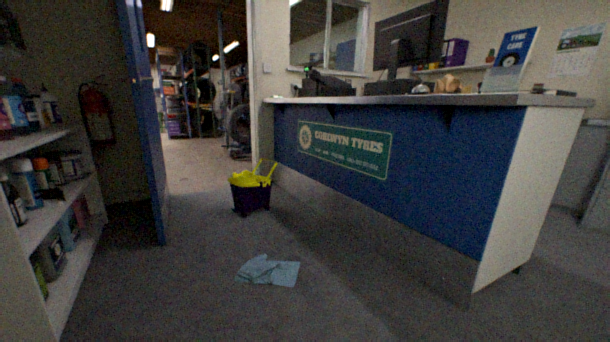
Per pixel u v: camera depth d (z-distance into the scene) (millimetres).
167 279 1327
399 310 1156
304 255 1561
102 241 1672
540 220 1301
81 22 1856
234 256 1537
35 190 1141
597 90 2238
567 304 1211
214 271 1397
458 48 3009
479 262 1074
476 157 1030
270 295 1231
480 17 2935
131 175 2294
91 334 1008
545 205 1270
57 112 1522
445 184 1159
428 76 3577
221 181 2987
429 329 1060
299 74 2786
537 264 1517
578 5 2268
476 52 3018
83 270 1338
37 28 1761
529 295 1264
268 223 1967
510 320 1113
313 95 2285
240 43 7044
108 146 2149
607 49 2159
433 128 1174
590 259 1578
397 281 1346
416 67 3418
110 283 1290
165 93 5905
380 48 1606
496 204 990
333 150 1876
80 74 1935
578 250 1676
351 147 1694
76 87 1945
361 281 1341
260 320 1088
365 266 1466
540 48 2524
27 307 847
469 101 920
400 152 1354
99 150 2128
